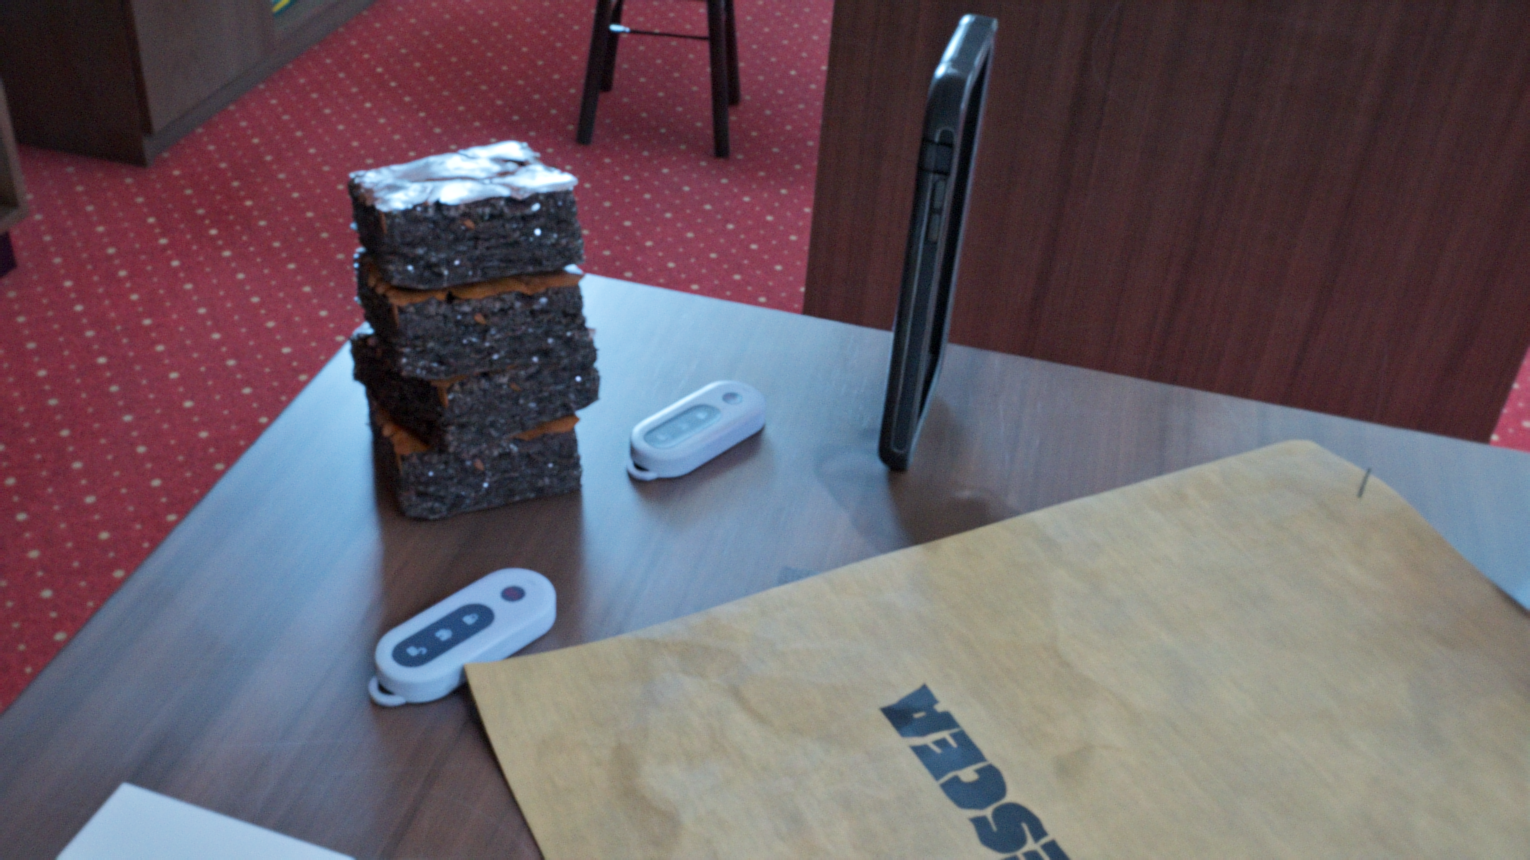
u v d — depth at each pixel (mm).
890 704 497
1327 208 1599
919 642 523
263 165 2465
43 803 442
